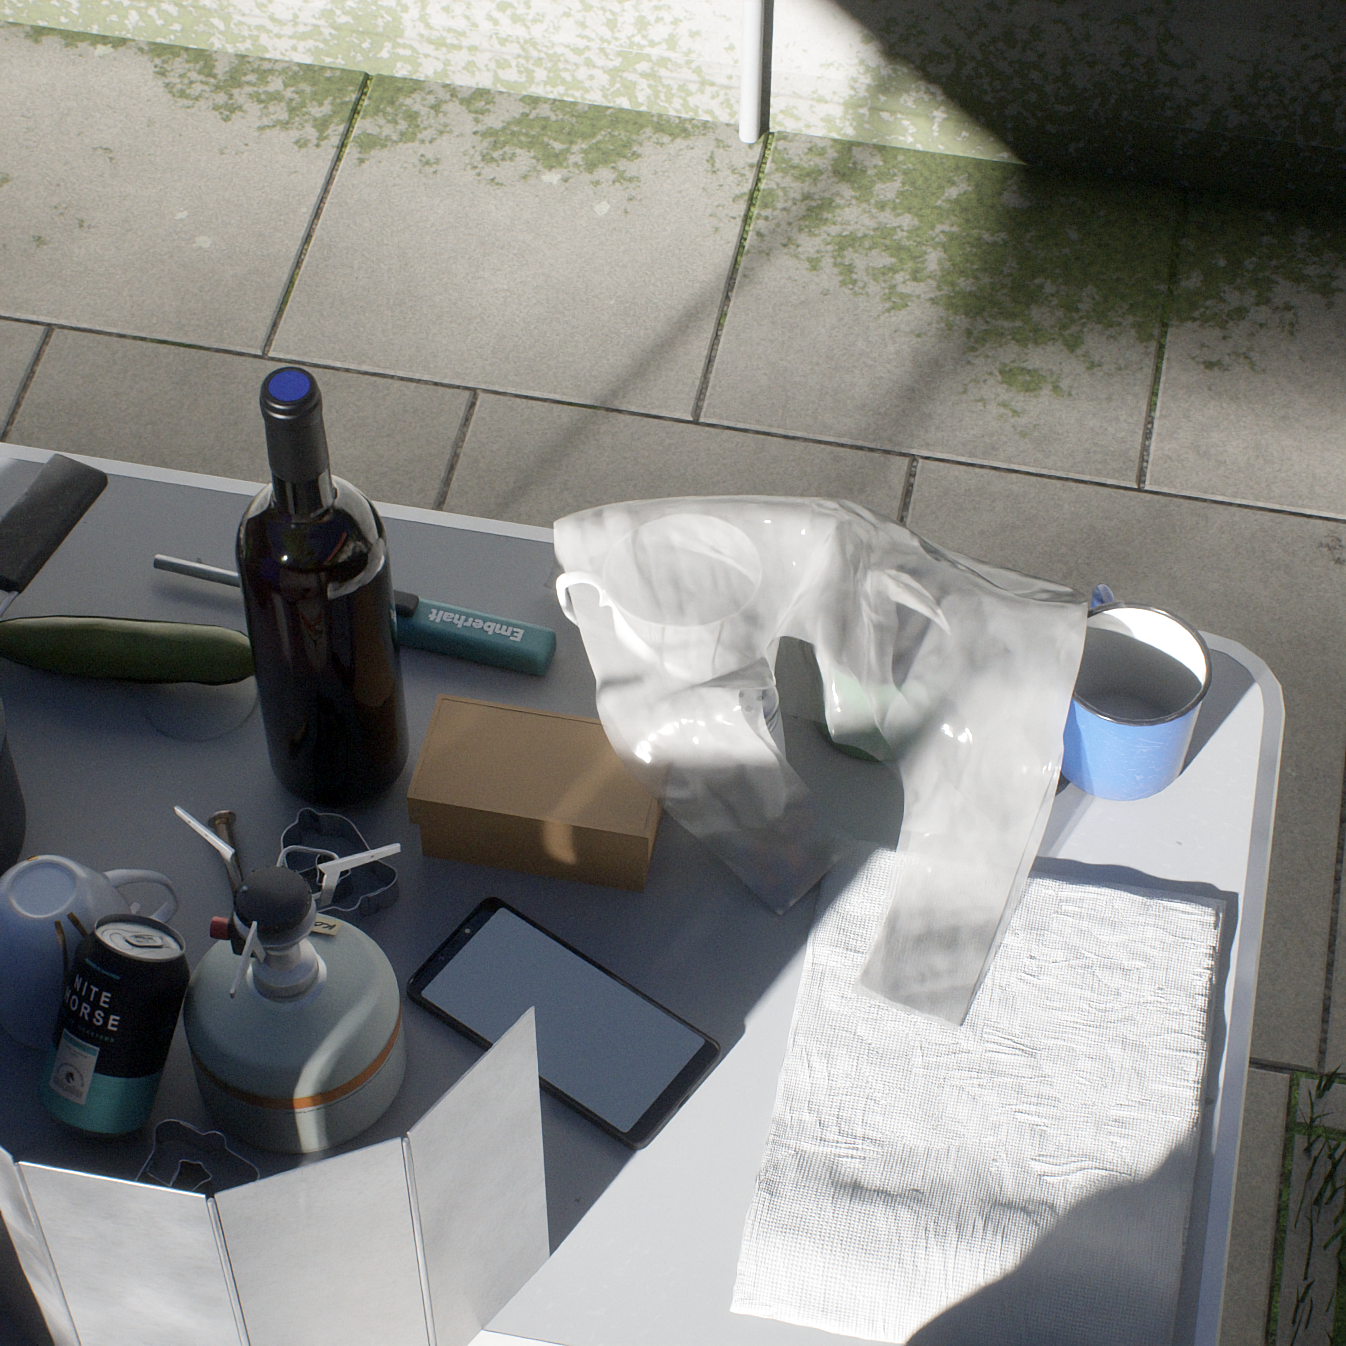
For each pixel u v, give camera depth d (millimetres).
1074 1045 1635
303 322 2896
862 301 2916
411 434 2815
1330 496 2776
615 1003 1646
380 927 1684
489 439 2811
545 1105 1619
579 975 1656
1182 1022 1643
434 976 1656
